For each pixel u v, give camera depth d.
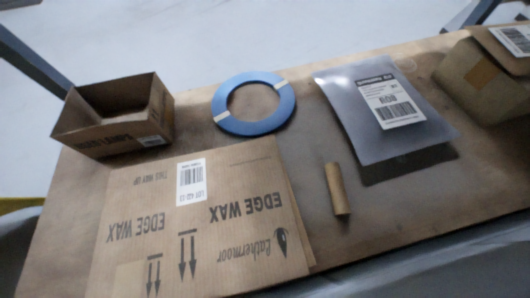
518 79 0.387
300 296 0.318
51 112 0.832
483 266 0.201
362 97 0.452
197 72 0.908
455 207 0.384
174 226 0.374
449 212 0.380
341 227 0.377
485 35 0.433
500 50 0.409
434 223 0.372
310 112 0.512
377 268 0.363
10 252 0.573
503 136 0.452
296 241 0.352
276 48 0.964
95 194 0.433
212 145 0.479
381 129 0.416
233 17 1.116
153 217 0.385
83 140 0.418
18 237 0.593
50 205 0.426
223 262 0.342
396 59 0.593
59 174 0.461
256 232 0.362
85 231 0.396
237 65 0.918
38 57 0.456
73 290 0.348
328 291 0.293
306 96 0.539
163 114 0.473
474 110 0.467
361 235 0.368
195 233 0.366
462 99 0.486
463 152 0.438
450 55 0.484
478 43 0.444
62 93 0.512
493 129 0.462
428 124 0.424
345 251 0.357
